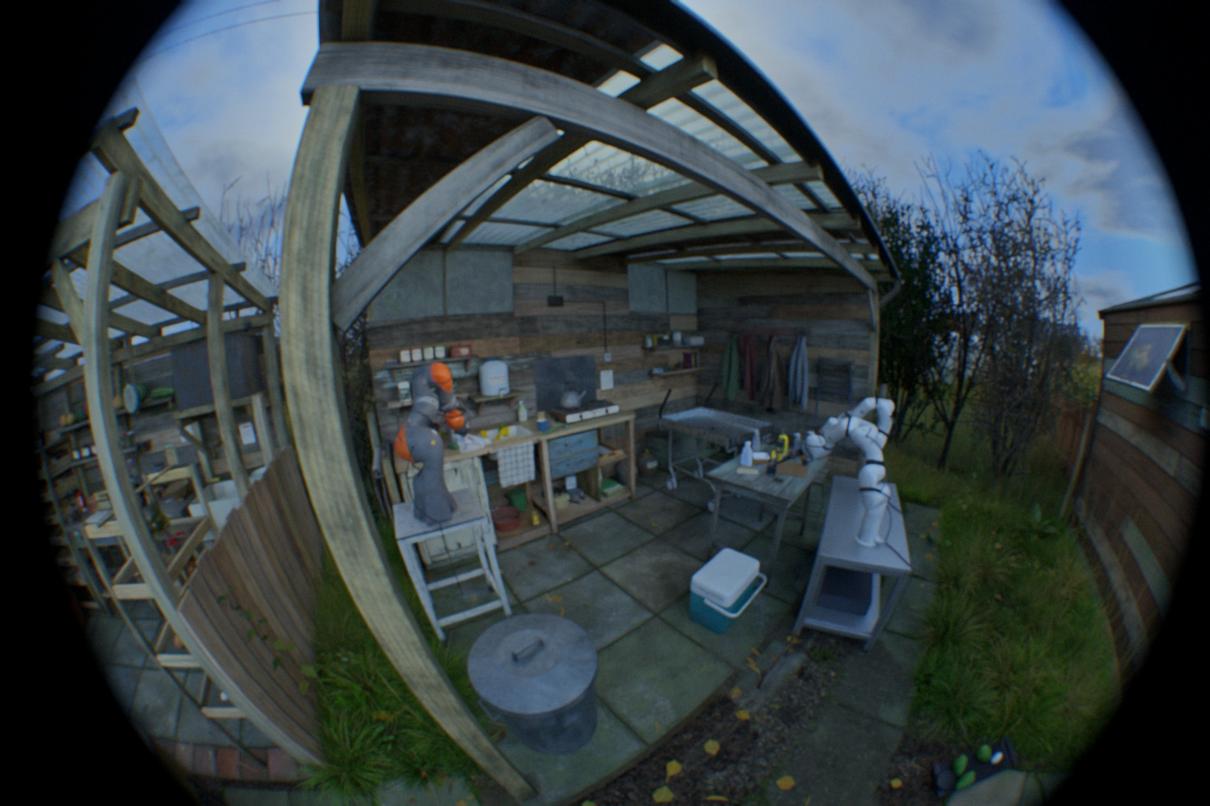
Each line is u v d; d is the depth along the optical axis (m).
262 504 1.030
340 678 0.861
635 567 2.177
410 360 2.251
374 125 0.589
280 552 1.070
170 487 0.752
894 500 1.570
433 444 1.382
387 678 1.006
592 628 1.618
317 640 1.047
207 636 0.263
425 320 2.282
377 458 1.854
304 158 0.232
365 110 0.461
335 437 0.331
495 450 2.209
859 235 1.587
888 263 1.988
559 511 2.770
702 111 0.664
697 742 0.876
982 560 1.279
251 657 0.429
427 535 1.300
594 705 0.954
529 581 2.018
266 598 0.745
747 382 3.710
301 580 1.206
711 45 0.410
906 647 1.028
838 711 0.842
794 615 1.539
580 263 3.098
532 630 1.005
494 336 2.673
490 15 0.296
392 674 1.034
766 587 1.814
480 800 0.546
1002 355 2.193
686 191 1.229
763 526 2.539
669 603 1.801
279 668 0.561
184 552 0.356
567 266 3.014
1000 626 0.758
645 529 2.665
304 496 1.742
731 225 1.739
